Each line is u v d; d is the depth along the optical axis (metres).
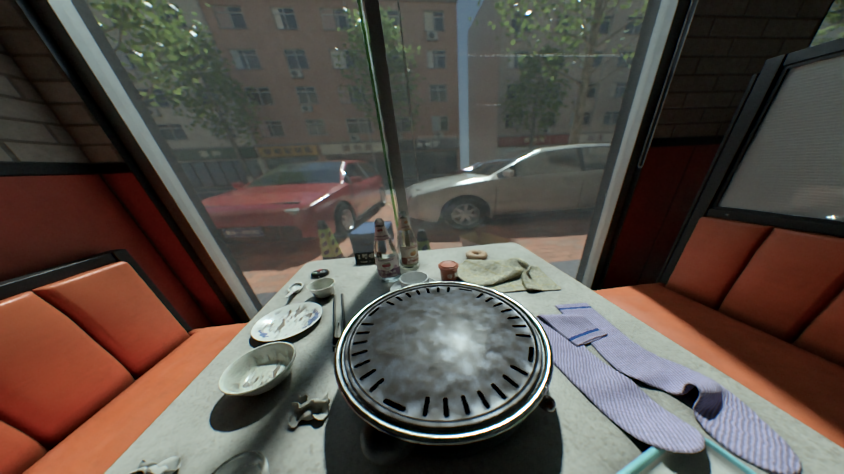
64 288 0.603
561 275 0.723
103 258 0.710
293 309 0.603
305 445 0.308
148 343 0.757
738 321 0.812
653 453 0.269
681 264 0.986
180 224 0.920
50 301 0.585
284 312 0.592
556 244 2.614
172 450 0.311
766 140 0.744
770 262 0.735
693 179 1.134
